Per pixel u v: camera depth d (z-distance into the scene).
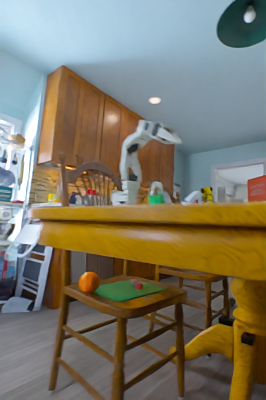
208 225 0.321
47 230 0.561
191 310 2.069
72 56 2.304
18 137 2.393
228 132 3.840
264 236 0.275
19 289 2.118
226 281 1.649
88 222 0.472
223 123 3.535
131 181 0.756
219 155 4.604
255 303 0.976
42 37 2.089
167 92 2.819
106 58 2.306
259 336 0.957
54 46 2.188
